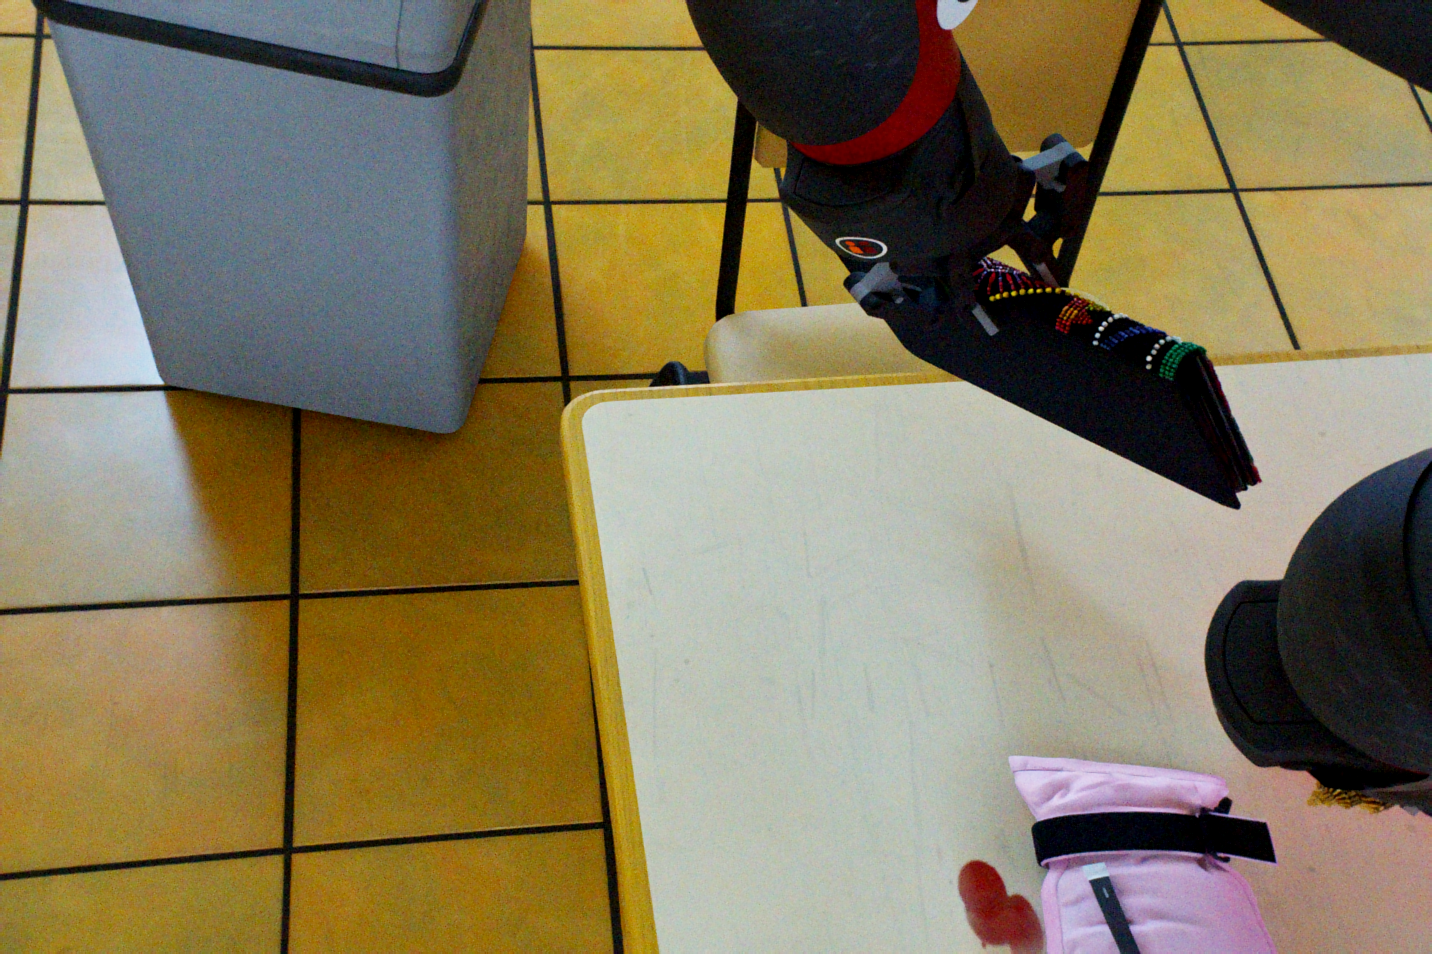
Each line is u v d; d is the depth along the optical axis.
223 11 1.520
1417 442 1.261
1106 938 0.979
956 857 1.040
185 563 1.935
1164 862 1.007
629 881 1.012
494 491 2.031
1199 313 2.309
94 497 1.971
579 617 1.946
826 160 0.759
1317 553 0.484
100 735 1.812
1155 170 2.455
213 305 1.897
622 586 1.122
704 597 1.124
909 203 0.748
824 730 1.078
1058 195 0.886
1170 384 0.883
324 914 1.729
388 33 1.517
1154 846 1.010
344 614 1.918
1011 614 1.142
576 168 2.343
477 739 1.849
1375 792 0.634
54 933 1.696
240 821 1.774
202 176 1.713
